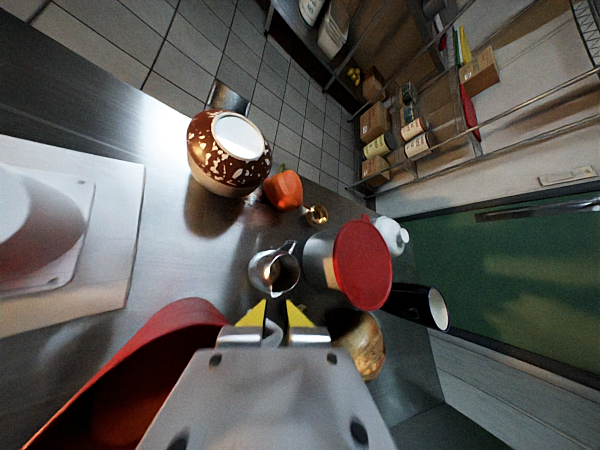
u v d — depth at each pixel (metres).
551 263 1.092
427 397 0.505
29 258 0.166
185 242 0.260
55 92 0.232
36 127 0.217
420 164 1.797
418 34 2.165
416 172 1.753
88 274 0.201
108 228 0.215
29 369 0.185
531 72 1.423
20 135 0.211
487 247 1.266
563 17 1.434
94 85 0.251
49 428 0.107
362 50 2.292
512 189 1.265
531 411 0.702
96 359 0.200
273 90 1.708
